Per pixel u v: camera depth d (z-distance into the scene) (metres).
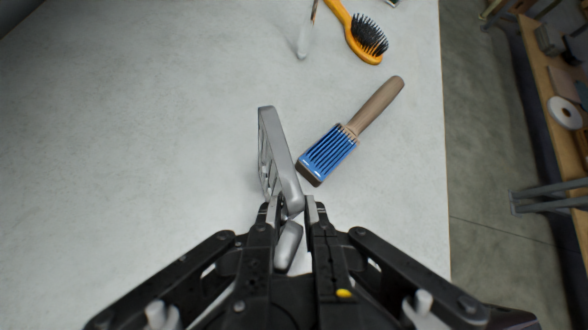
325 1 0.462
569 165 1.441
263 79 0.362
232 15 0.401
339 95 0.381
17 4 0.327
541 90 1.689
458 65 1.950
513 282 1.294
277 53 0.388
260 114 0.159
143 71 0.324
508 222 1.443
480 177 1.534
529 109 1.927
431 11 0.537
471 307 0.069
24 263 0.220
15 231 0.227
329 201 0.308
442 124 0.405
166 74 0.330
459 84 1.857
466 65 1.974
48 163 0.256
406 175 0.349
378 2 0.506
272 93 0.355
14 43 0.301
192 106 0.319
